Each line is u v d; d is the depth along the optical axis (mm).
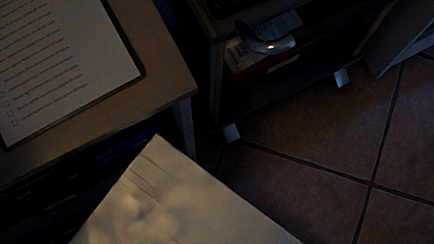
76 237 882
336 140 1714
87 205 1527
